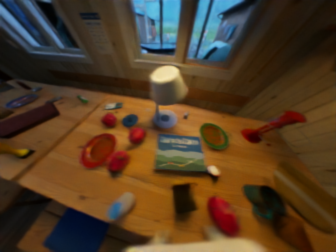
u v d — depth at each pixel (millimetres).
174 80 288
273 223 279
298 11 414
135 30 687
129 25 646
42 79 1450
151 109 664
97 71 1045
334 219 275
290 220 276
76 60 968
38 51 1029
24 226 639
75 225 420
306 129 479
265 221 283
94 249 375
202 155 393
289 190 331
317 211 288
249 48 572
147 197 319
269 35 505
